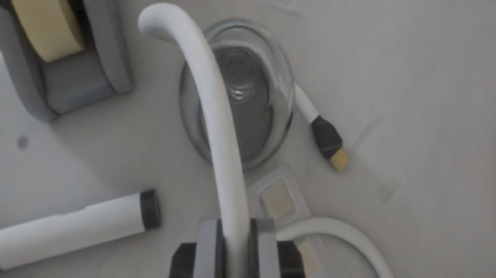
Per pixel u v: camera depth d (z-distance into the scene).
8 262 0.230
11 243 0.229
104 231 0.234
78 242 0.234
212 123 0.116
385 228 0.260
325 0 0.278
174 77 0.265
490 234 0.263
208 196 0.256
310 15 0.276
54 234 0.231
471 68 0.278
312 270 0.248
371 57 0.275
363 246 0.250
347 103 0.269
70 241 0.233
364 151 0.266
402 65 0.275
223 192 0.114
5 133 0.254
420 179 0.265
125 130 0.259
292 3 0.277
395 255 0.258
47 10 0.205
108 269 0.247
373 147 0.266
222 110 0.116
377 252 0.250
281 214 0.251
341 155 0.254
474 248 0.261
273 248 0.111
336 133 0.255
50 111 0.243
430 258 0.259
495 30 0.283
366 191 0.262
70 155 0.255
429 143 0.269
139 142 0.258
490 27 0.283
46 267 0.245
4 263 0.230
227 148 0.115
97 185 0.253
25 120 0.256
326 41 0.274
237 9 0.274
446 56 0.278
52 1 0.203
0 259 0.229
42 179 0.252
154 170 0.256
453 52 0.279
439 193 0.265
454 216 0.263
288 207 0.252
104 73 0.241
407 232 0.260
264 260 0.107
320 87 0.270
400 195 0.263
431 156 0.268
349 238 0.251
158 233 0.251
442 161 0.268
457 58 0.278
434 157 0.268
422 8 0.282
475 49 0.280
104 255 0.248
